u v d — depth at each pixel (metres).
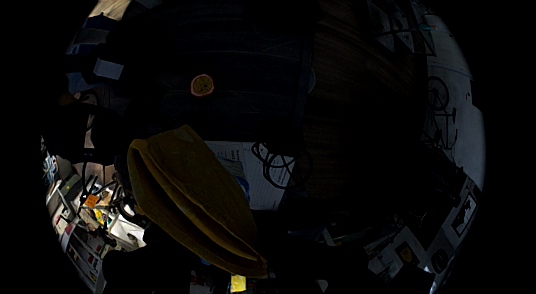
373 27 0.772
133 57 0.202
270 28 0.269
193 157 0.100
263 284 0.898
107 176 1.239
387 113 1.349
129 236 0.972
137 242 1.090
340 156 1.493
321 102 1.238
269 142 0.348
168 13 0.200
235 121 0.362
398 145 1.583
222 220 0.072
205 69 0.300
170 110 0.325
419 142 1.561
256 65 0.312
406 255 1.058
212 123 0.356
